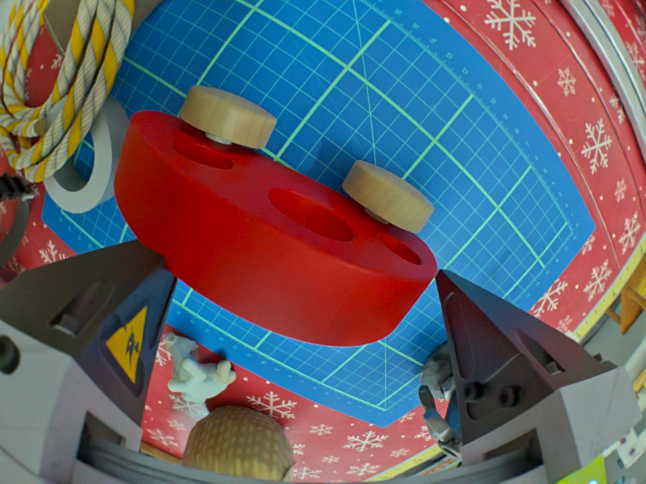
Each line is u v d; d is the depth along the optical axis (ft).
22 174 0.408
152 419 0.719
